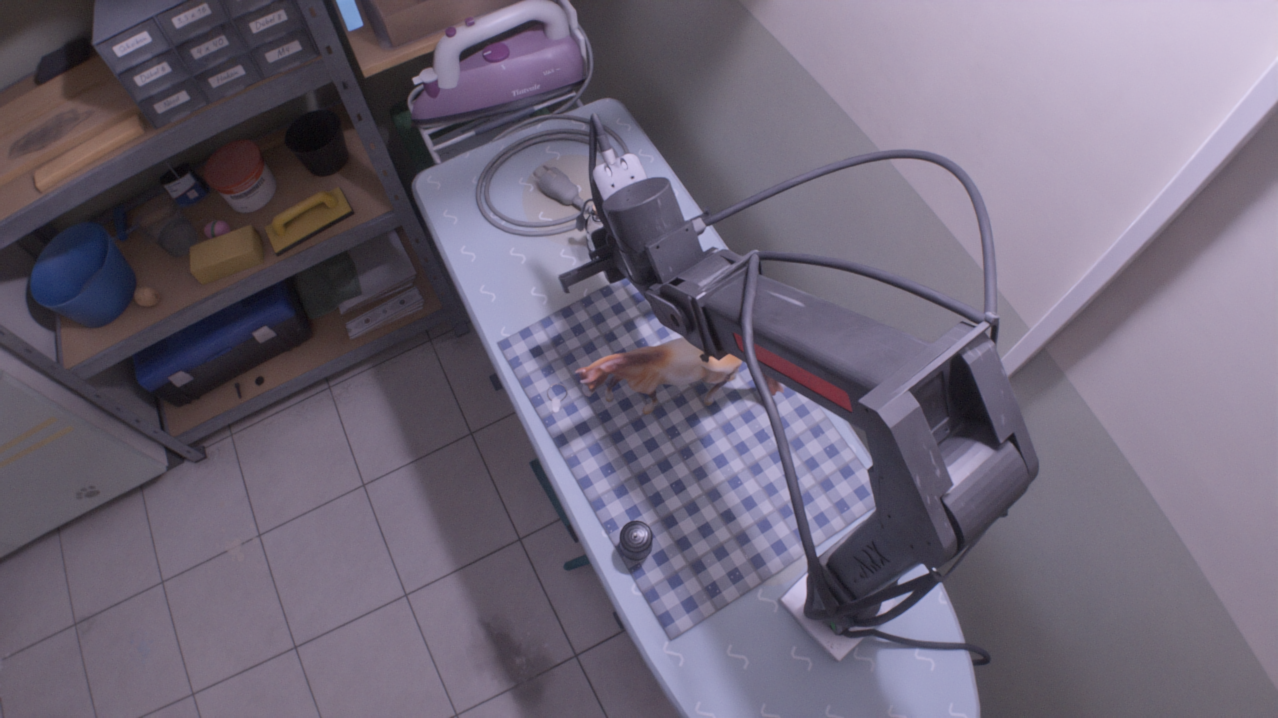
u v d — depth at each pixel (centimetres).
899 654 70.9
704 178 102.7
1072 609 62.7
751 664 71.0
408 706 147.0
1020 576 69.6
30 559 159.3
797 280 89.9
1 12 96.8
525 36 102.7
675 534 76.9
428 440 174.7
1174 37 32.0
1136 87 35.8
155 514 165.8
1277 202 30.4
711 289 52.6
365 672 150.1
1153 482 47.2
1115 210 41.4
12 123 98.0
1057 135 43.2
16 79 107.5
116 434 142.4
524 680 149.7
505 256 93.4
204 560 160.8
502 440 174.6
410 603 157.2
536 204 97.1
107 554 160.7
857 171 67.1
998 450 38.1
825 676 70.2
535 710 146.9
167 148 98.5
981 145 50.3
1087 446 52.9
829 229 77.0
